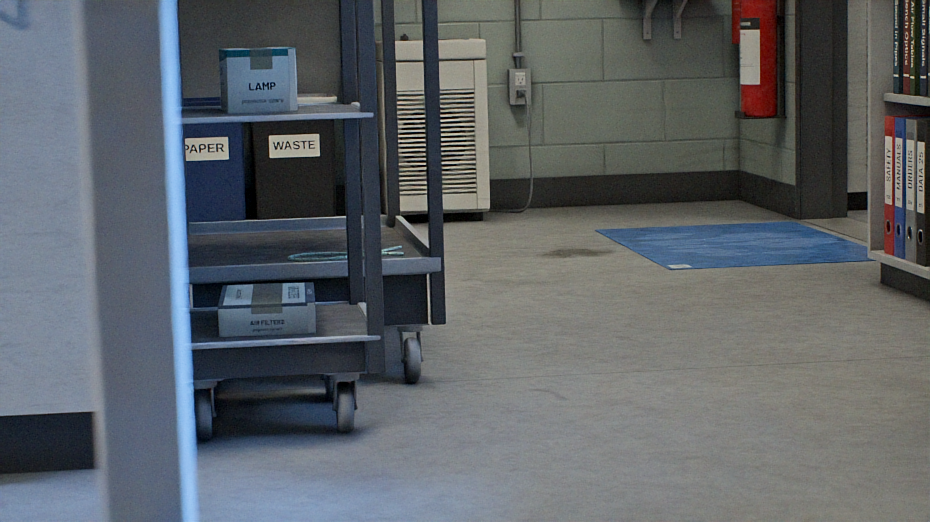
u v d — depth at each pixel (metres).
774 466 2.735
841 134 5.762
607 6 6.277
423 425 3.064
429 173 3.351
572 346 3.739
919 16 4.196
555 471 2.738
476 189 5.939
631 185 6.358
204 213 5.790
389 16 4.018
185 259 3.311
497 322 4.047
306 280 3.364
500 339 3.839
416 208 5.918
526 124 6.288
